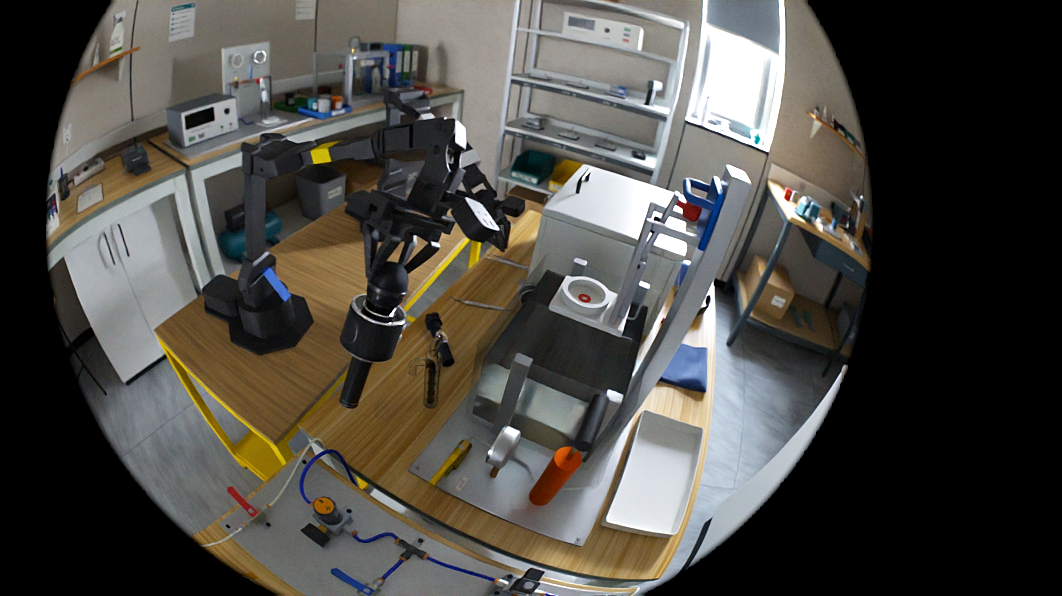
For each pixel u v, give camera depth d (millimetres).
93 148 1129
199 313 784
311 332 803
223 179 2046
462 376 713
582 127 2423
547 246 894
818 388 1340
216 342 720
